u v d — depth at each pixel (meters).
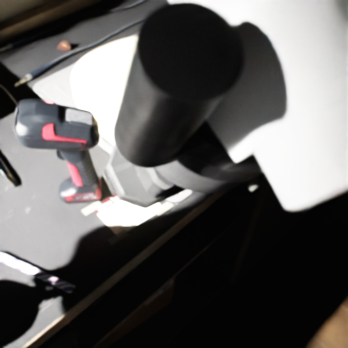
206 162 0.230
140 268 1.096
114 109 0.839
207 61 0.146
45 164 0.806
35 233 0.716
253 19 0.162
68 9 1.103
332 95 0.155
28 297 0.648
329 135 0.157
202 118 0.165
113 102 0.850
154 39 0.143
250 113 0.174
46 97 0.911
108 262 0.694
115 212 0.752
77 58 1.004
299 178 0.167
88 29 1.078
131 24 1.094
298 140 0.162
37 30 1.060
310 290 1.580
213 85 0.144
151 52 0.142
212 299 1.532
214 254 1.454
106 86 0.878
